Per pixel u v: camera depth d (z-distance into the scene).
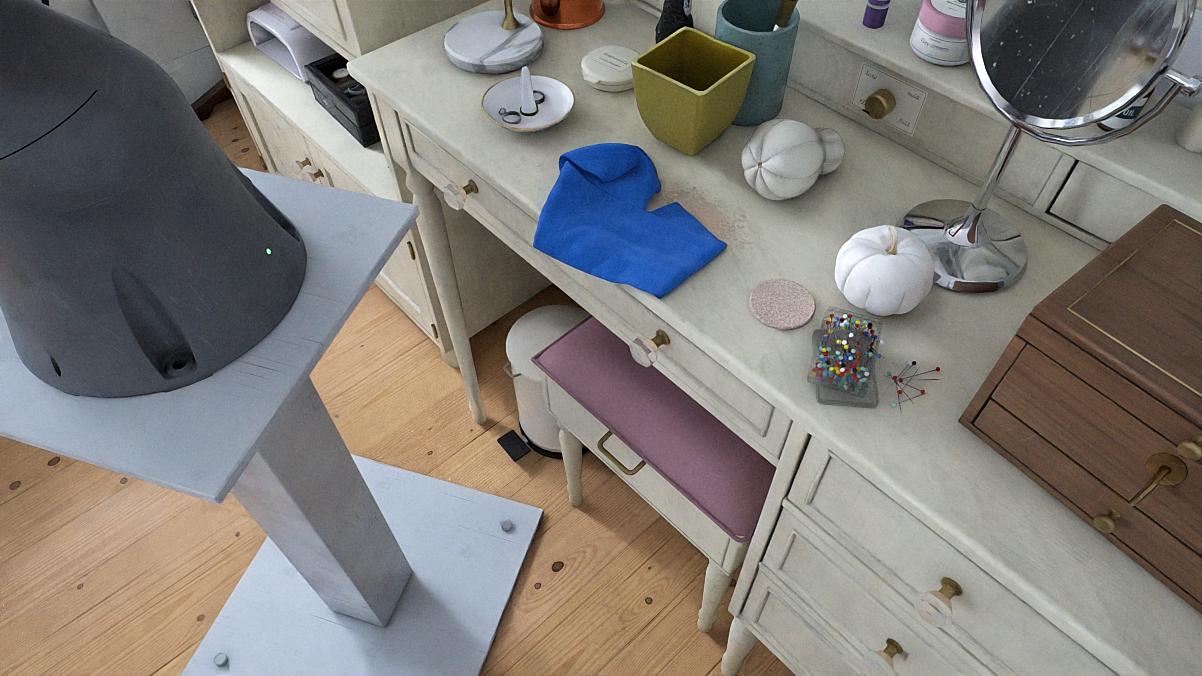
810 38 0.786
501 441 1.403
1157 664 0.459
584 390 0.987
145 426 0.582
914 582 0.618
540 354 1.036
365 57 0.881
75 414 0.589
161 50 1.984
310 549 0.993
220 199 0.586
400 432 1.453
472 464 1.409
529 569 1.283
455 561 1.279
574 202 0.709
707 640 1.209
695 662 1.188
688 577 1.273
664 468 0.923
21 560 1.297
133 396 0.599
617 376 0.971
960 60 0.703
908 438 0.558
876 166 0.754
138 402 0.596
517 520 1.325
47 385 0.606
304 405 0.837
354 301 0.666
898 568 0.625
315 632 1.207
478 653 1.186
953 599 0.591
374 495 1.356
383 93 0.841
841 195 0.727
